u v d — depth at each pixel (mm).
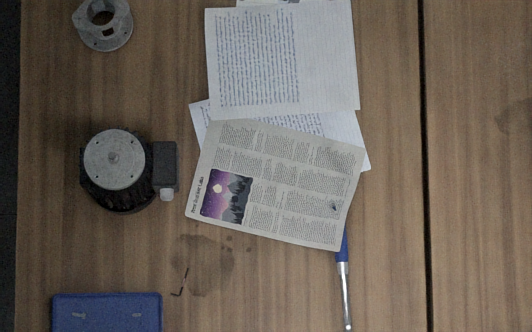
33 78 2909
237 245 2850
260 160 2879
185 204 2864
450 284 2837
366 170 2876
